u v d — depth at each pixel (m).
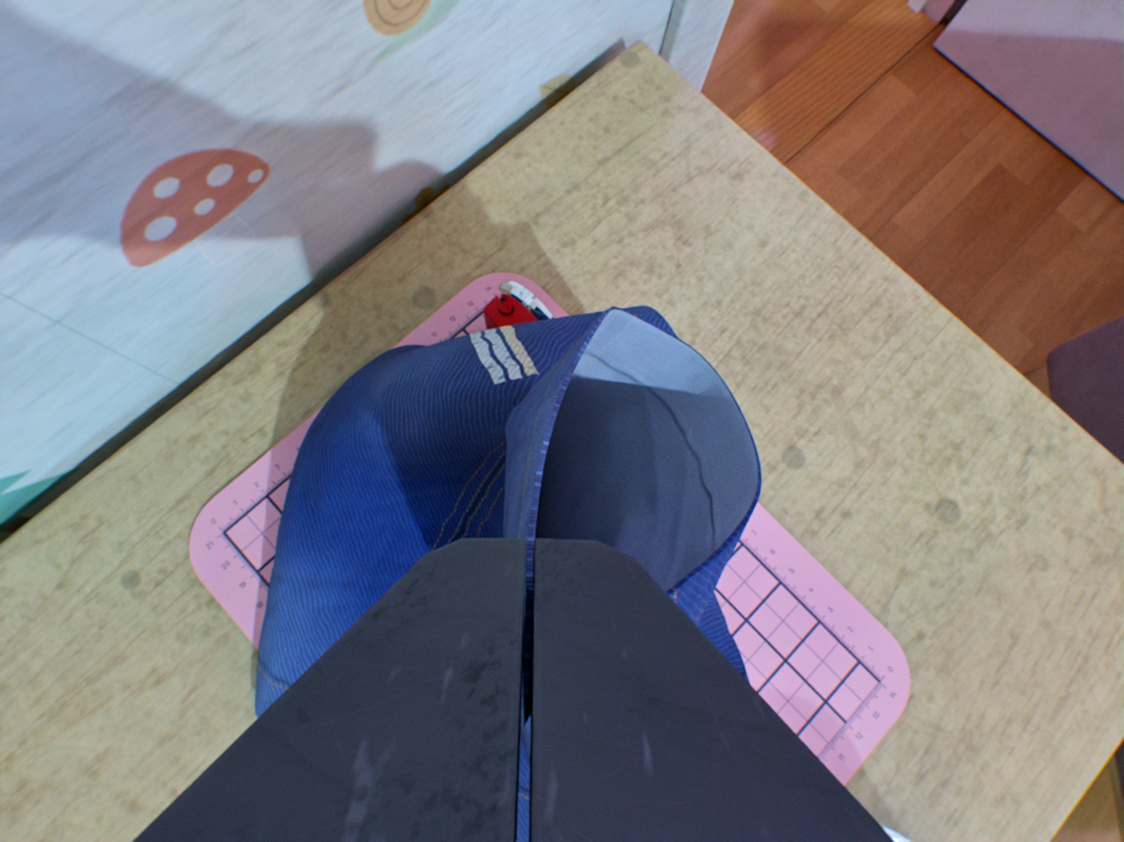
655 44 0.426
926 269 1.084
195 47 0.199
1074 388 0.683
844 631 0.293
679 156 0.352
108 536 0.290
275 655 0.264
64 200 0.206
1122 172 1.097
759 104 1.142
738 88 1.154
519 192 0.342
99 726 0.272
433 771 0.056
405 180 0.334
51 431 0.281
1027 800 0.282
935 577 0.303
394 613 0.078
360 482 0.253
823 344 0.329
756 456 0.162
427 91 0.294
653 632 0.076
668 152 0.352
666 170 0.349
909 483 0.314
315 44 0.231
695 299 0.332
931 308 0.337
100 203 0.216
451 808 0.053
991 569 0.306
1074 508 0.315
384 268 0.328
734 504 0.161
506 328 0.240
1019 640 0.298
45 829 0.262
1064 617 0.302
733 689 0.067
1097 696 0.294
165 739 0.272
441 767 0.056
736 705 0.065
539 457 0.121
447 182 0.365
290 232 0.298
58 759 0.268
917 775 0.282
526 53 0.328
